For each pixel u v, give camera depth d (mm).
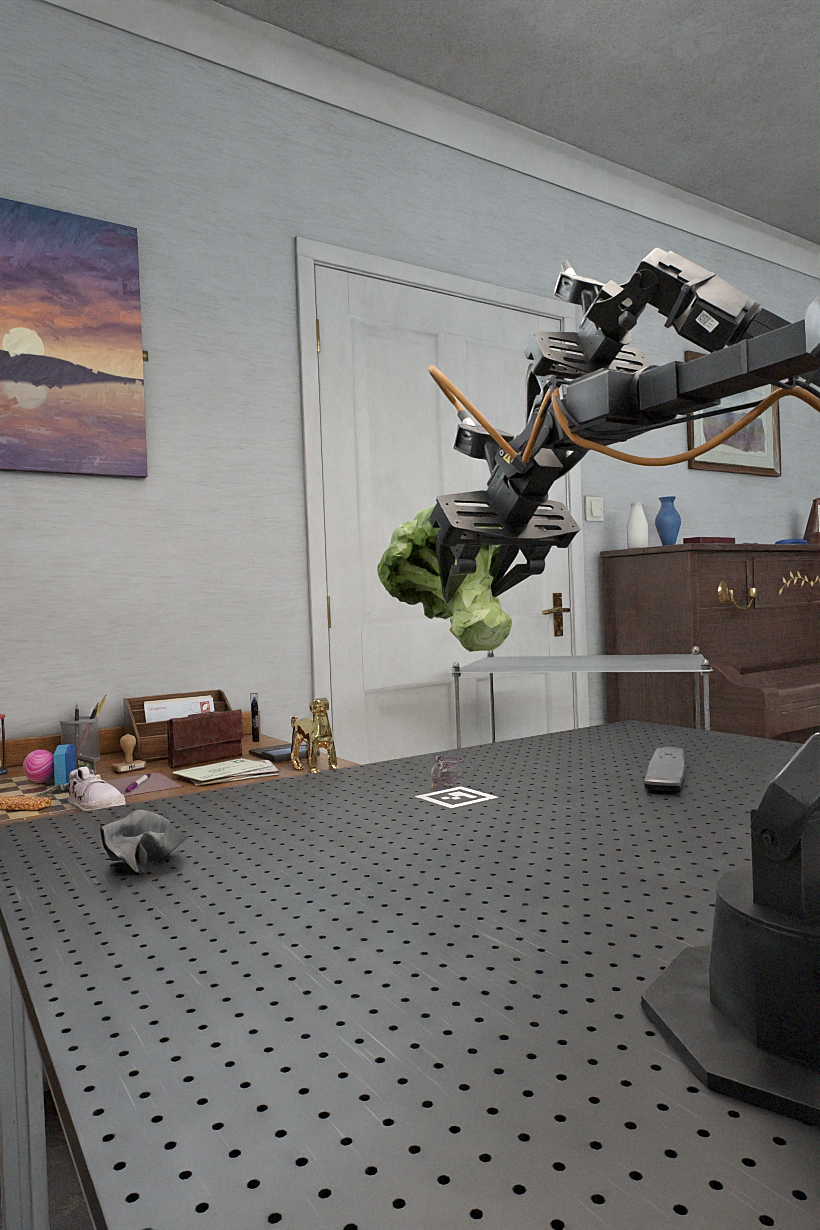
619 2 1990
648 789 1060
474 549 729
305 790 1150
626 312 780
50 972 600
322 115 2201
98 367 1839
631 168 2776
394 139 2334
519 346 2604
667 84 2321
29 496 1778
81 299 1820
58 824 1017
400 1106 426
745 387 531
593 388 578
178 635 1963
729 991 480
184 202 1981
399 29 2055
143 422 1895
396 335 2345
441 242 2427
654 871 767
